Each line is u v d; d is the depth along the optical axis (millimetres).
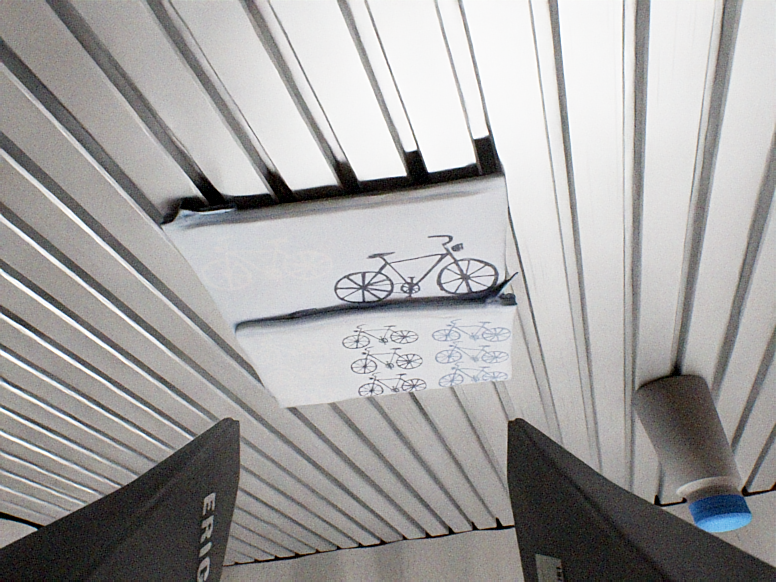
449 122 247
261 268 299
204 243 282
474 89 247
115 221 284
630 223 319
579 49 223
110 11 203
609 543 59
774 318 381
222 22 208
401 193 266
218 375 408
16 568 51
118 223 285
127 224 286
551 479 75
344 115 241
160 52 216
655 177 277
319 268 304
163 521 65
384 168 265
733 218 303
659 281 343
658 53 226
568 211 309
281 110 238
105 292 336
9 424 453
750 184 284
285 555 815
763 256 329
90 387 413
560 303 357
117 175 268
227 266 299
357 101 236
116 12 204
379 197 267
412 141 268
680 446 411
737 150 266
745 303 367
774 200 294
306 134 248
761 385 462
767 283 350
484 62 225
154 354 382
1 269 311
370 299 337
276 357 363
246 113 239
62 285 321
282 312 339
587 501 66
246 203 278
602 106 244
